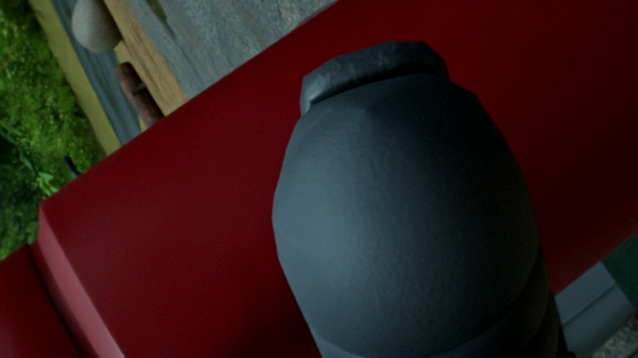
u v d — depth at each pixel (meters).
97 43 9.841
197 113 0.165
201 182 0.155
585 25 0.160
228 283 0.150
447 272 0.065
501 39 0.160
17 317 0.154
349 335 0.069
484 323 0.068
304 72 0.162
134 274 0.150
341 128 0.067
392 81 0.069
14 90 21.842
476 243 0.066
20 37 20.045
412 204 0.064
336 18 0.170
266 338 0.150
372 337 0.068
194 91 7.557
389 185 0.065
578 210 0.163
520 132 0.157
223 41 5.526
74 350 0.150
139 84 10.497
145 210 0.155
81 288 0.150
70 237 0.155
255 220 0.152
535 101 0.158
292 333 0.151
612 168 0.163
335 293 0.067
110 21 9.763
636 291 0.425
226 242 0.151
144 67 9.682
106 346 0.149
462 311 0.067
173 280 0.150
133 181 0.159
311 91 0.073
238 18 4.885
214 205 0.153
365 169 0.065
